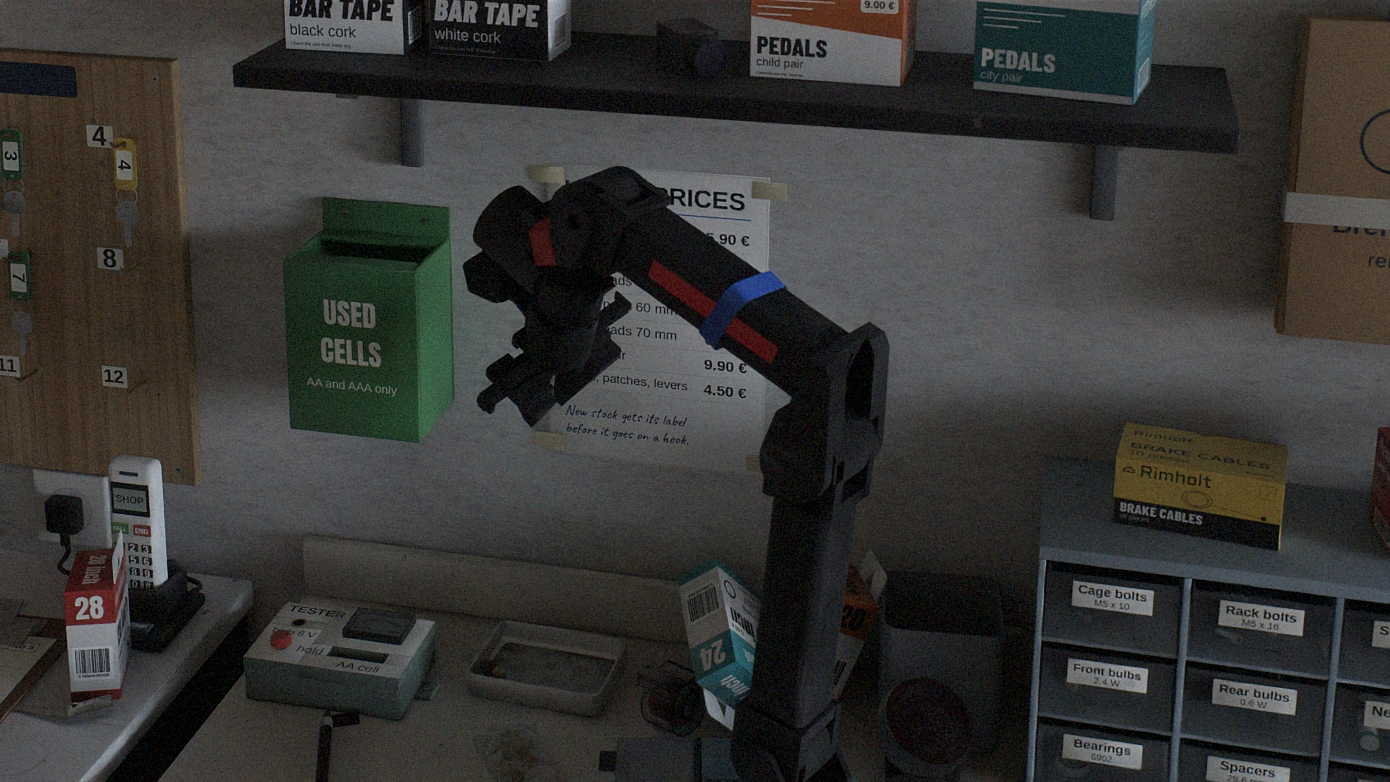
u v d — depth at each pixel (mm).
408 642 1753
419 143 1781
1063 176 1648
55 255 1910
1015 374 1704
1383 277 1546
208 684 1879
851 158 1692
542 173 1769
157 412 1926
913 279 1706
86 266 1904
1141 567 1524
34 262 1919
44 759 1658
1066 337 1684
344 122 1811
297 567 1951
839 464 1383
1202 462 1556
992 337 1701
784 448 1381
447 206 1805
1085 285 1668
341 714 1701
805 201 1713
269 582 1964
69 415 1954
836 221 1711
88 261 1902
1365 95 1524
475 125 1777
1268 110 1591
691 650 1688
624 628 1842
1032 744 1588
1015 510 1737
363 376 1754
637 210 1458
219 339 1906
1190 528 1556
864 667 1787
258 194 1854
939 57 1624
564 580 1845
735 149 1718
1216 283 1638
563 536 1863
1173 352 1663
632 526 1841
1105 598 1536
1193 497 1549
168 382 1914
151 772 1771
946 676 1645
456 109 1778
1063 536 1557
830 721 1488
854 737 1685
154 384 1919
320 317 1750
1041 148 1647
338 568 1908
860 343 1392
